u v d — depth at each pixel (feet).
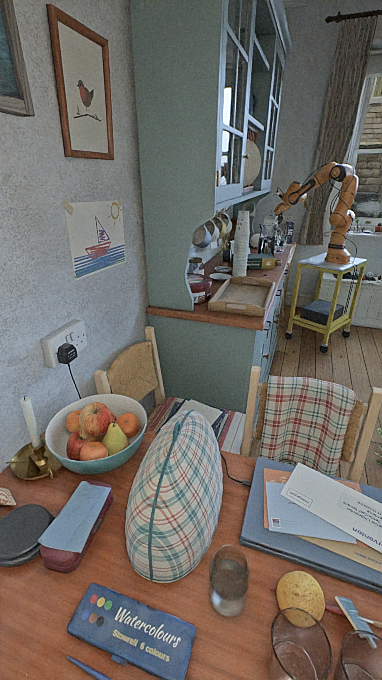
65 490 2.453
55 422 2.684
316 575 1.959
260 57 5.148
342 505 2.267
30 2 2.302
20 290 2.565
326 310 9.419
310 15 9.055
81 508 2.153
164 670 1.547
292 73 9.678
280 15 5.293
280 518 2.179
